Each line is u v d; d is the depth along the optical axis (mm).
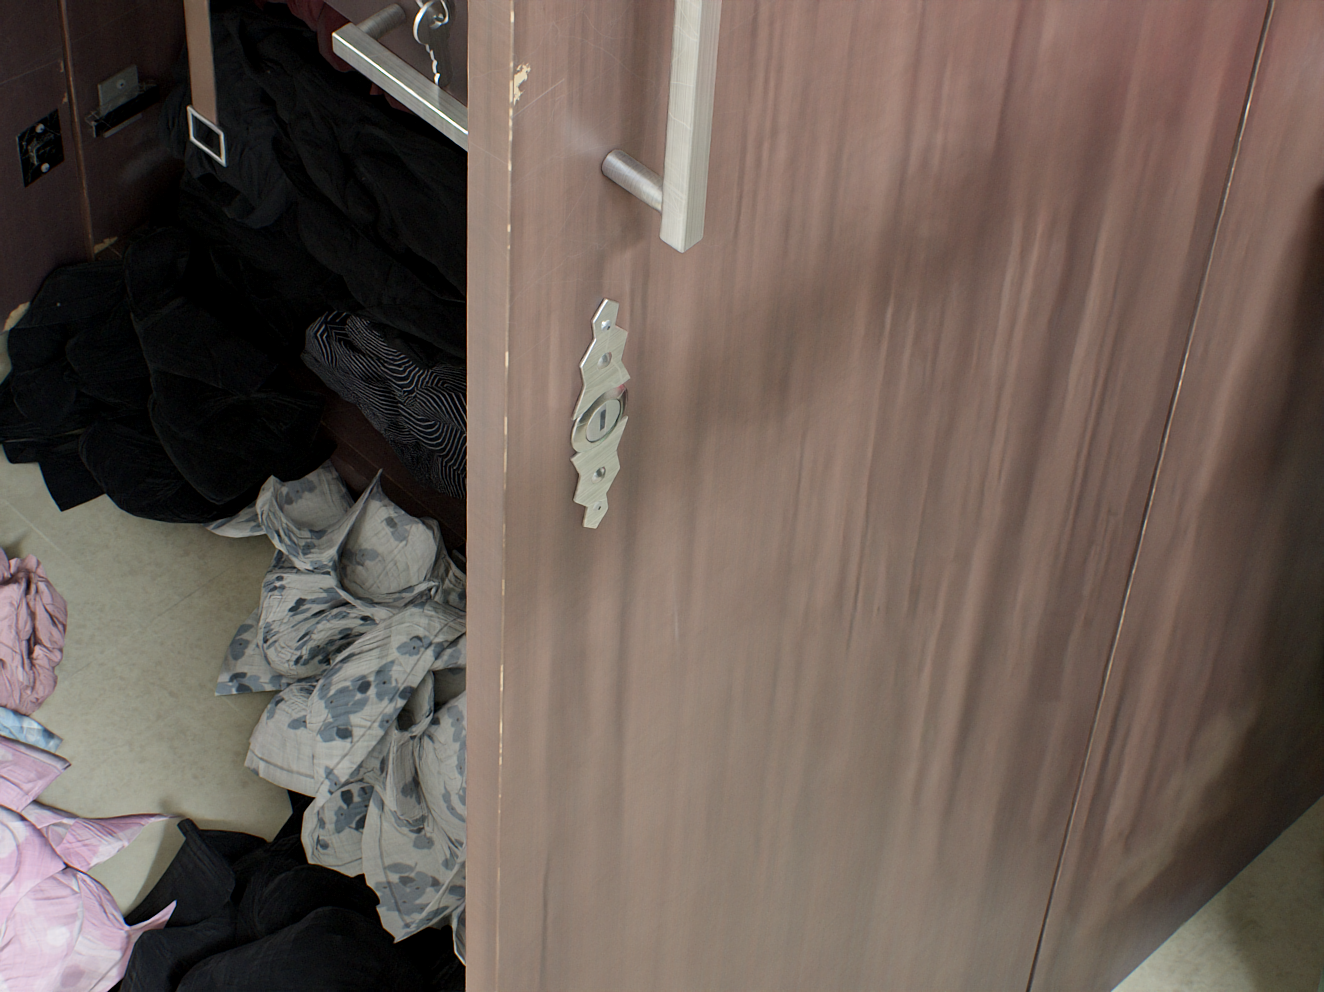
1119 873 1868
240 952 1864
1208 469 1578
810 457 1211
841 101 1069
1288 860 2077
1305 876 2070
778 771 1368
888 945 1619
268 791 2074
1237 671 1809
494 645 1107
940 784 1541
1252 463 1622
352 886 1911
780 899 1459
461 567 2119
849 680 1372
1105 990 1993
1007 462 1371
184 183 2220
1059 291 1308
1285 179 1432
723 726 1293
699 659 1238
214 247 2194
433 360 2059
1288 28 1336
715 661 1251
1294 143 1415
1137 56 1236
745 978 1483
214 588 2182
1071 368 1367
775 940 1485
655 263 1034
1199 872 1996
